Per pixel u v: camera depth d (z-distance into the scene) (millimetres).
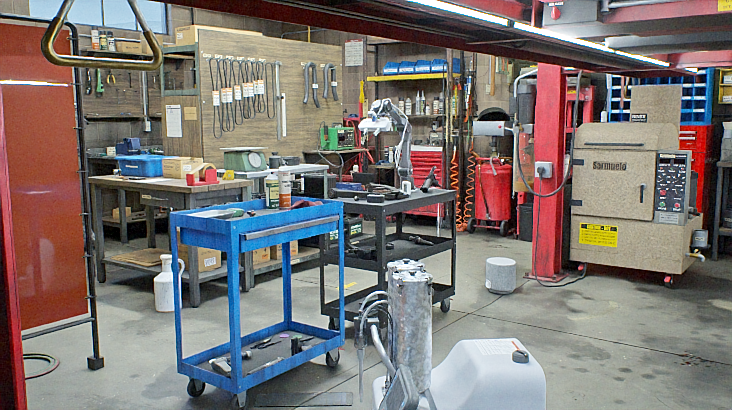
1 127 1696
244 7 1991
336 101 6463
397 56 8161
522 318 4243
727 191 6086
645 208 4914
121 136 7336
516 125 5175
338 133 6082
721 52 4340
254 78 5468
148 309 4492
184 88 7962
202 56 5078
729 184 6125
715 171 6183
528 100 5157
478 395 2452
